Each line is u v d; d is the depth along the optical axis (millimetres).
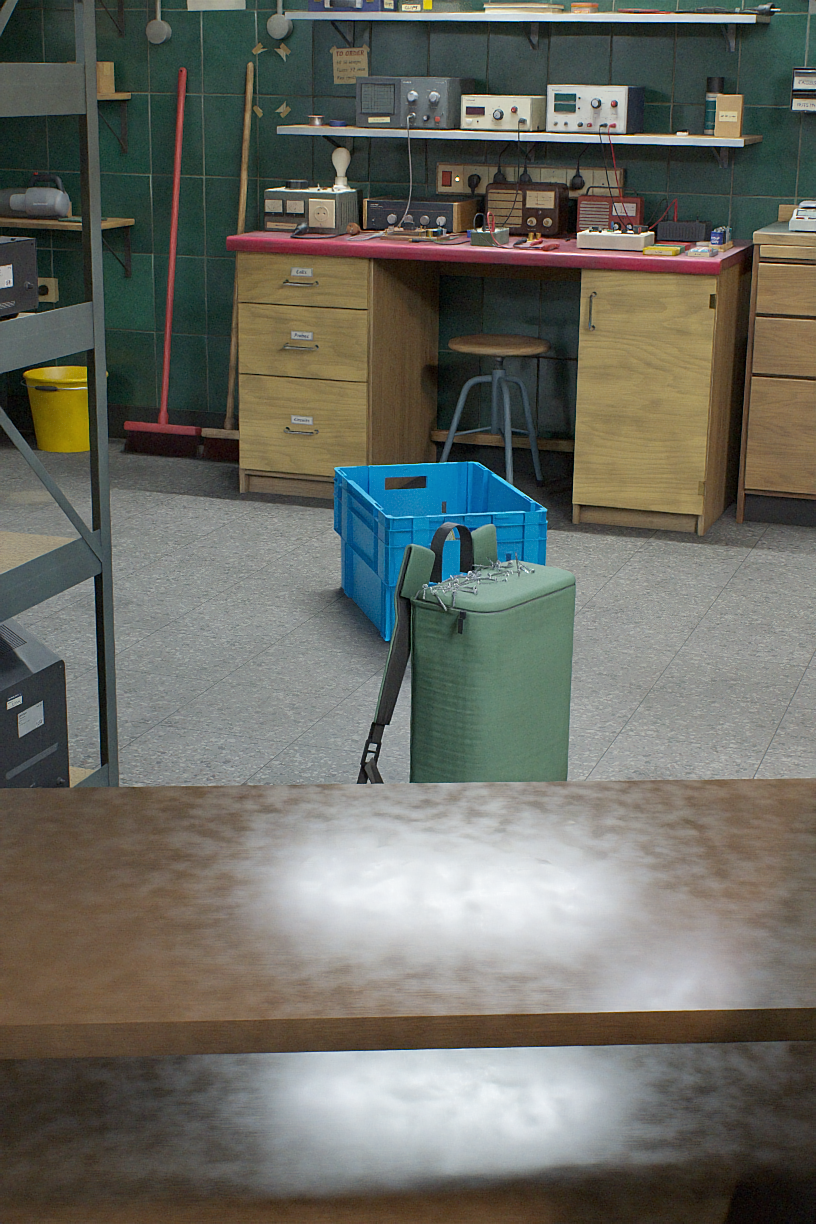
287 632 4491
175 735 3793
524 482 6153
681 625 4596
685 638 4492
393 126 5805
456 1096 2171
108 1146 2060
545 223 5810
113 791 2310
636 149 5890
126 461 6382
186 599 4754
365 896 2029
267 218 5862
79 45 2972
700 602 4797
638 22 5768
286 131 5893
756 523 5644
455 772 3043
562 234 5932
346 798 2299
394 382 5890
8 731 2991
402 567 3039
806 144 5718
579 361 5445
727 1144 2082
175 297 6549
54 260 6666
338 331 5669
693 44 5749
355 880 2068
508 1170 2027
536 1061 2250
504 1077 2213
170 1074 2209
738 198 5827
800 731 3871
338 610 4678
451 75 6021
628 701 4038
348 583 4776
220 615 4621
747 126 5761
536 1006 1797
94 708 3943
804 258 5355
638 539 5430
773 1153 2066
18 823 2209
